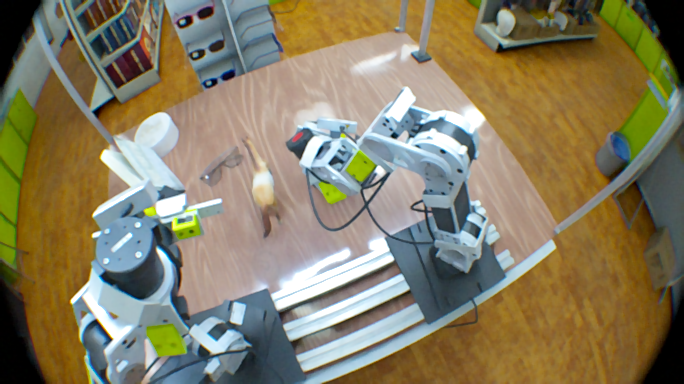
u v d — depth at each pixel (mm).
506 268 703
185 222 326
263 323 614
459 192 456
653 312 1152
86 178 1872
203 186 837
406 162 407
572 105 2076
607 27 3144
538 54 2387
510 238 739
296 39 2428
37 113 2490
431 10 863
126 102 2228
